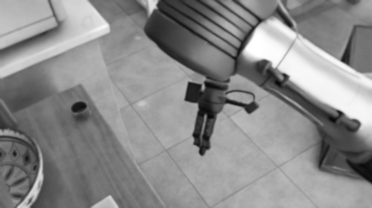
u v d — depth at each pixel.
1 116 0.813
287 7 2.160
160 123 1.967
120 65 2.279
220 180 1.723
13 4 0.937
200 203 1.660
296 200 1.628
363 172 0.355
